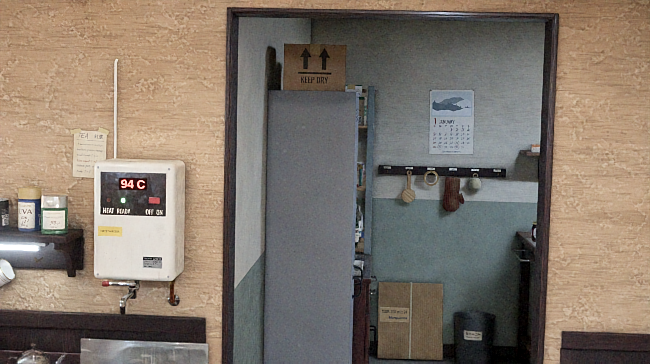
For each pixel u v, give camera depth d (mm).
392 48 6300
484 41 6257
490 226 6358
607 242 2848
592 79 2809
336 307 4042
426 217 6381
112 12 2886
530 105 6273
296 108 3980
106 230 2774
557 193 2845
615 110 2813
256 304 3799
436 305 6346
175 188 2765
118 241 2774
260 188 3829
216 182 2910
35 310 2975
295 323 4059
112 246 2777
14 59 2918
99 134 2915
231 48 2867
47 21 2901
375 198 6392
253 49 3496
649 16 2783
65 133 2927
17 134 2938
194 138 2902
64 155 2933
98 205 2769
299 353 4070
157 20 2879
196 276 2939
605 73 2805
